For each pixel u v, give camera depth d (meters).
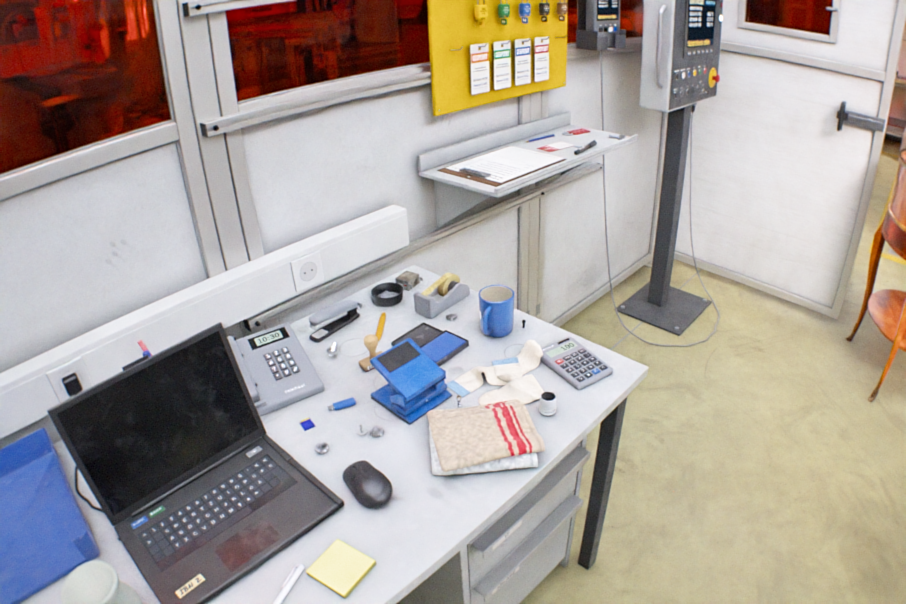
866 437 1.907
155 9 0.971
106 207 1.046
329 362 1.261
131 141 1.027
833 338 2.499
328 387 1.184
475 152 1.781
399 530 0.865
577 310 2.661
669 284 2.785
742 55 2.422
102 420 0.806
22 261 0.939
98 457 0.800
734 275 2.894
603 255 2.718
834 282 2.497
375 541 0.846
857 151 2.193
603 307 2.832
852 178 2.256
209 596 0.728
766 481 1.790
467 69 1.594
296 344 1.229
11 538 0.787
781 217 2.597
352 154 1.481
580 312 2.799
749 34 2.352
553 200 2.249
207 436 0.945
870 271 2.276
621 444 2.010
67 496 0.882
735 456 1.910
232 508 0.876
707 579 1.486
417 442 1.039
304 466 0.987
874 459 1.803
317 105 1.297
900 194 1.889
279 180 1.345
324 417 1.102
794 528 1.599
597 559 1.591
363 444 1.036
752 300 2.839
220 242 1.264
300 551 0.825
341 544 0.828
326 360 1.267
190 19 1.025
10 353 0.964
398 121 1.556
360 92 1.383
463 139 1.768
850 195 2.292
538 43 1.754
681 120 2.332
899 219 1.891
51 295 1.005
